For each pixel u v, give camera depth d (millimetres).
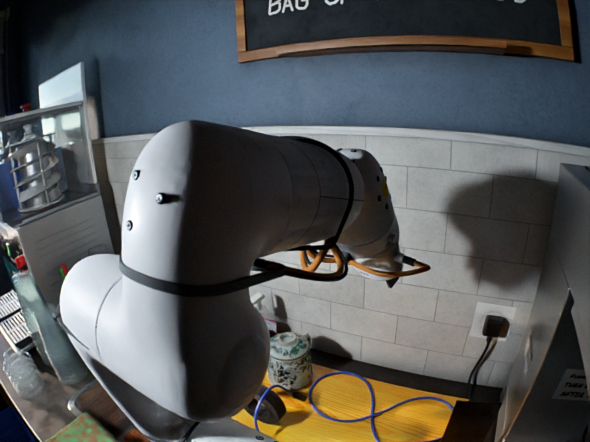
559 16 358
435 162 556
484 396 601
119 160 968
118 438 726
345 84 600
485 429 420
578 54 377
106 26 851
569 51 371
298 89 646
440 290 622
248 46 645
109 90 922
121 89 892
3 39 1127
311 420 614
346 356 785
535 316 461
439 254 602
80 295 195
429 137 543
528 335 479
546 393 362
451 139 526
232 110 733
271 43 620
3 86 1209
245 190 157
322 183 226
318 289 760
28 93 1253
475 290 586
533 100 448
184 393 148
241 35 639
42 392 631
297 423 608
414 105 554
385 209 359
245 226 160
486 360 613
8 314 842
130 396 261
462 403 420
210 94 748
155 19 754
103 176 1041
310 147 244
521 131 476
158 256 145
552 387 356
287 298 812
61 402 614
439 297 627
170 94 805
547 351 350
